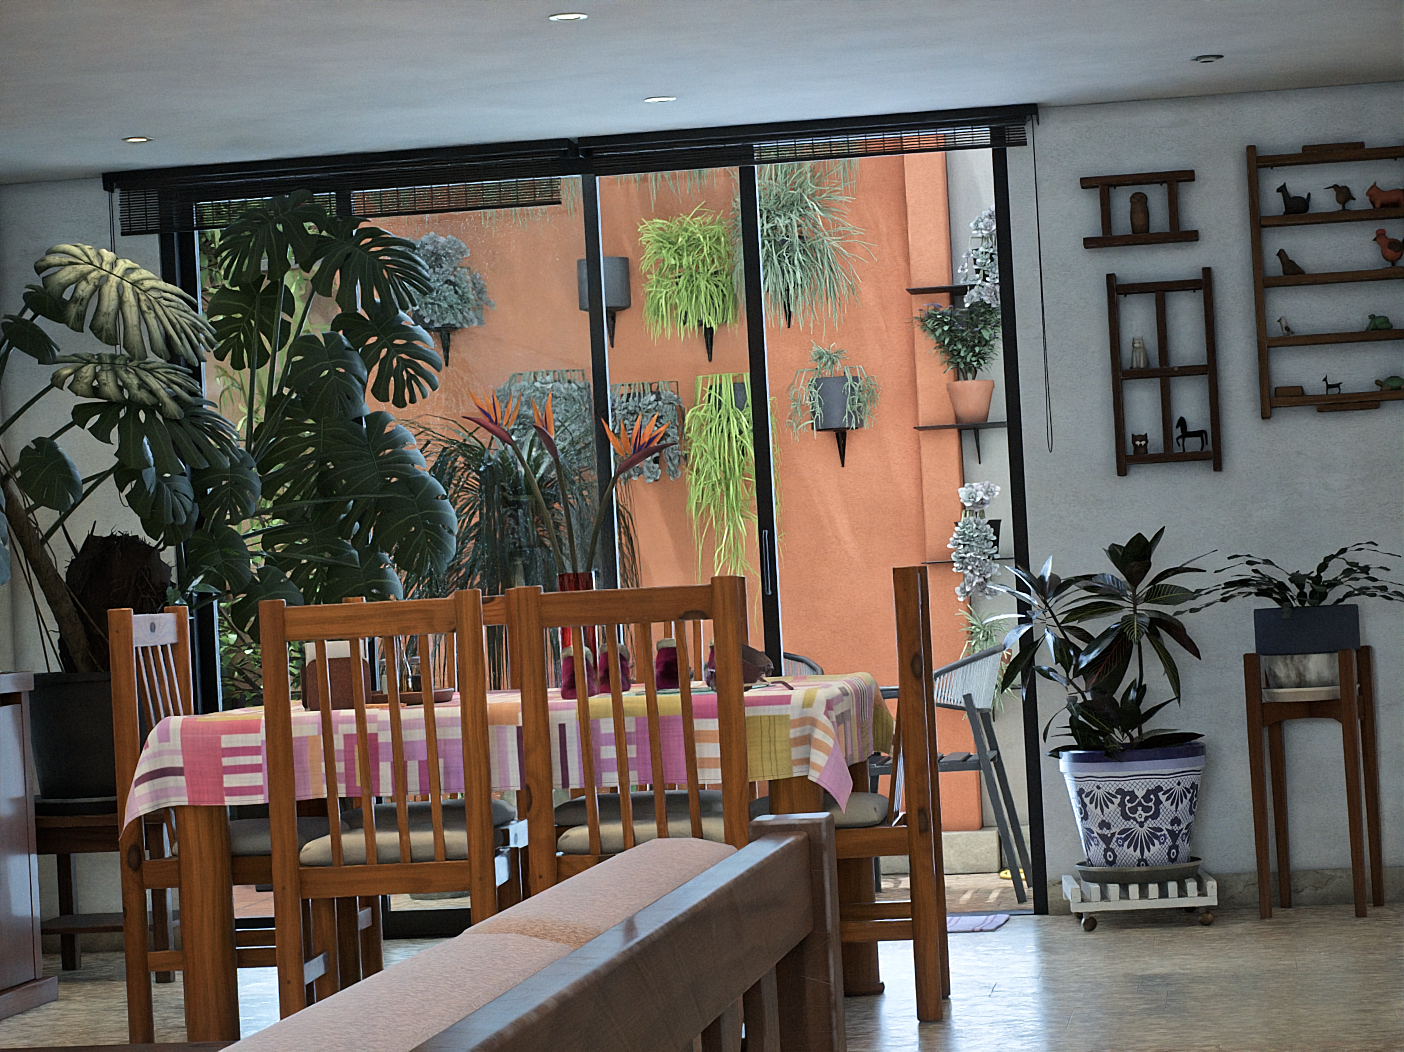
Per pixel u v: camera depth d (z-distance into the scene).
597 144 9.944
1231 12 8.316
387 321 9.918
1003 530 11.510
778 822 2.986
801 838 2.929
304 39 7.983
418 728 7.470
